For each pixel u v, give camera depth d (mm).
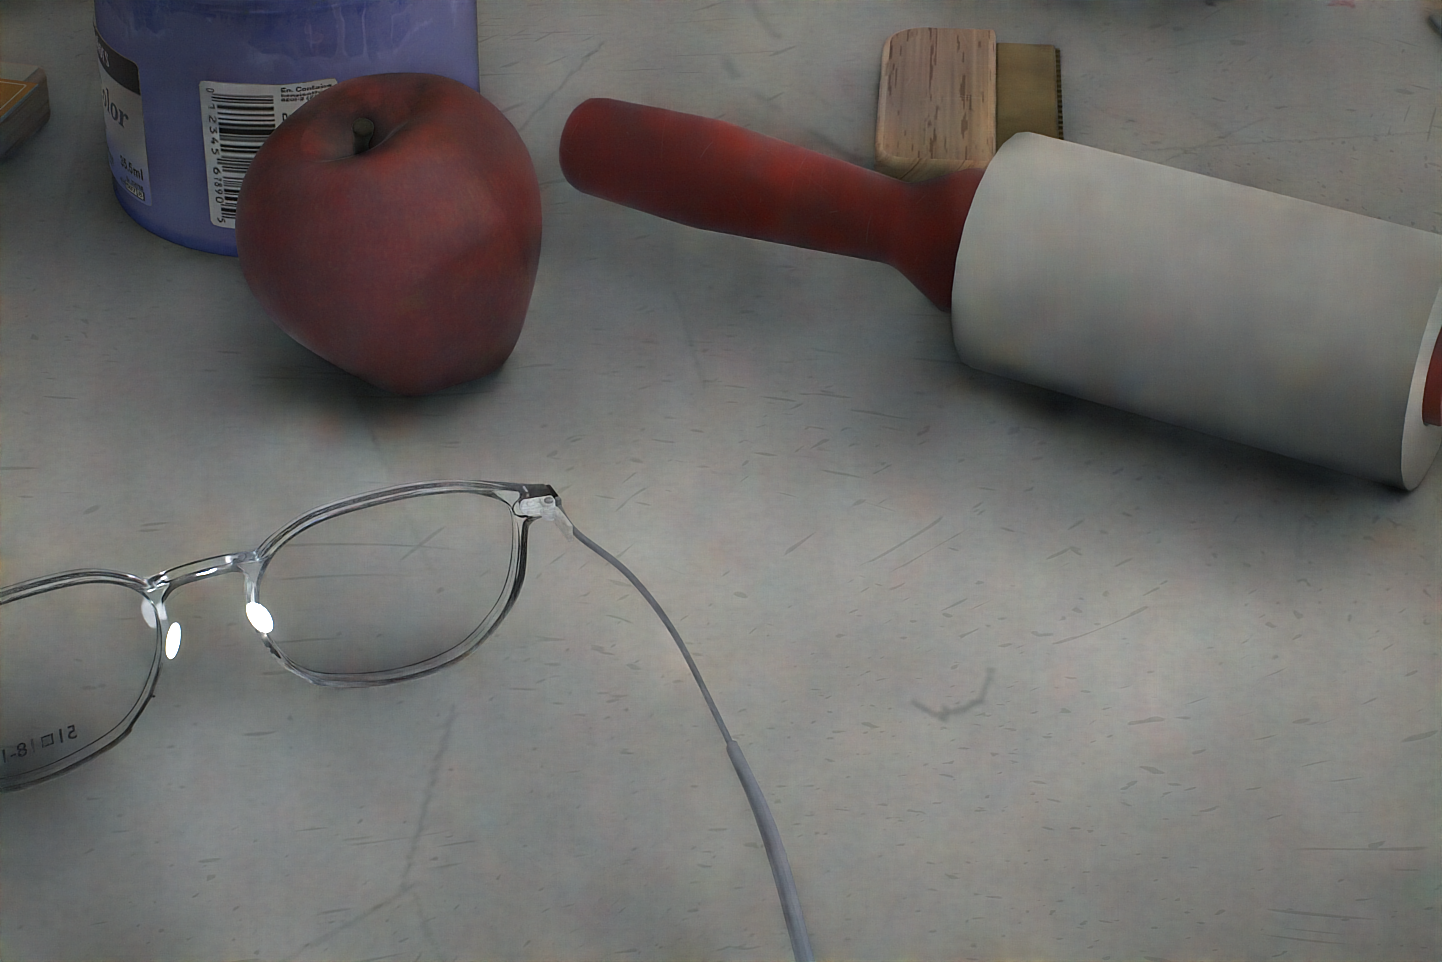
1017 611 596
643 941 515
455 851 534
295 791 548
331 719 566
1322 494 631
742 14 832
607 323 690
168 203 713
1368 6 841
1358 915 519
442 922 518
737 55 810
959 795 548
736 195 680
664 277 708
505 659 582
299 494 631
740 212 682
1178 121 778
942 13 834
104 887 525
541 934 516
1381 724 565
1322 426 616
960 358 660
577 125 698
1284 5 841
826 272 710
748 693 573
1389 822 541
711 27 825
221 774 552
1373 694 573
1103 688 575
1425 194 745
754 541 616
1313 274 613
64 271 711
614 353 679
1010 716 567
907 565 609
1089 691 574
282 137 642
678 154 686
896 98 763
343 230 620
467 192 628
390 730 564
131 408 659
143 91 701
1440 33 826
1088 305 631
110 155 731
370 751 558
